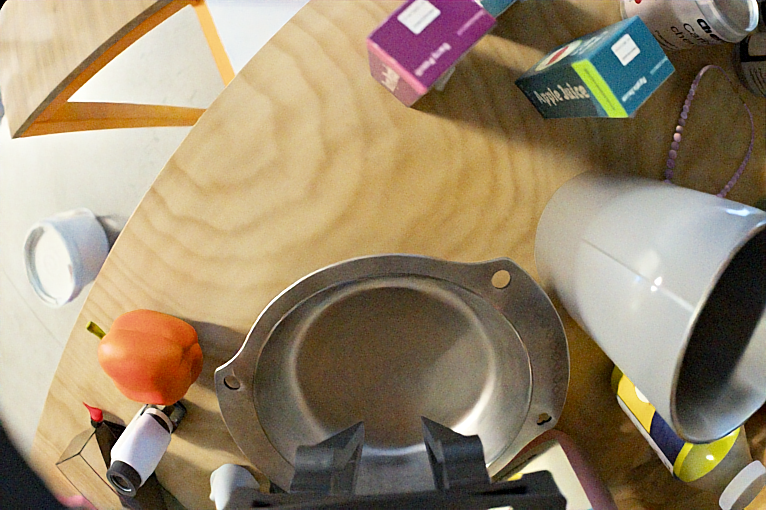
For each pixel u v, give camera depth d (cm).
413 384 34.4
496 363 33.4
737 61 25.8
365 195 30.1
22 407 154.4
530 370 28.8
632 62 16.8
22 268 132.0
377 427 35.6
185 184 29.2
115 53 29.0
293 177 29.5
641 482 46.5
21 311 137.8
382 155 29.3
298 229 30.6
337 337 32.9
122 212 128.8
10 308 137.1
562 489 28.6
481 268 26.4
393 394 34.6
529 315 27.5
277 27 93.1
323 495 16.5
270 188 29.6
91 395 34.5
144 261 30.7
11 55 24.0
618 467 39.8
